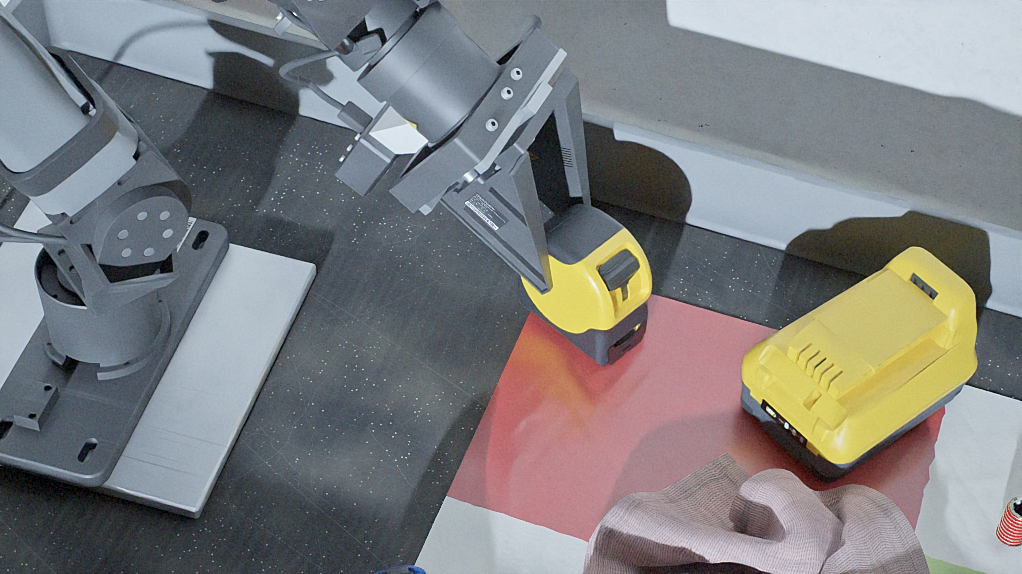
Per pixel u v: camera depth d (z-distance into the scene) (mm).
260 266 1024
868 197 1011
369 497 934
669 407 979
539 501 935
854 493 922
